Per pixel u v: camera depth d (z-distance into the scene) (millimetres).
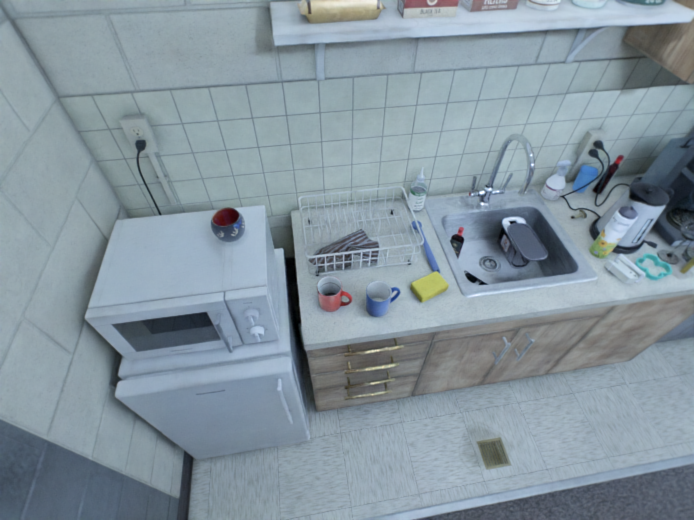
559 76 1272
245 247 1115
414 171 1484
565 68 1254
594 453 1790
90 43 984
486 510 1643
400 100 1246
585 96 1349
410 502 1660
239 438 1582
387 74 1177
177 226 1168
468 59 1179
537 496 1677
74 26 951
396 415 1894
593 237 1440
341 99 1211
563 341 1577
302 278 1317
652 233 1467
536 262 1588
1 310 791
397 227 1478
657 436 1840
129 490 1202
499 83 1257
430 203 1564
